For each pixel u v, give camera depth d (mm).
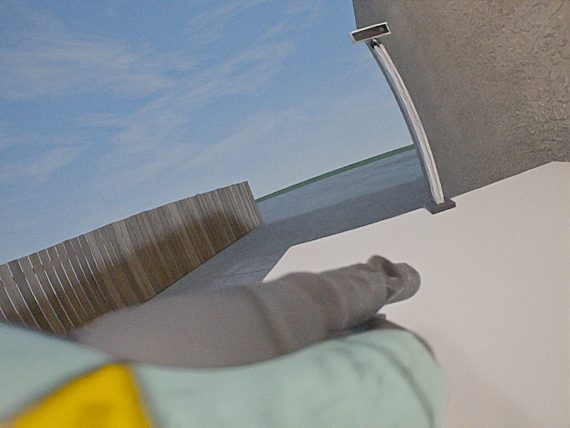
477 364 82
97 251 2637
